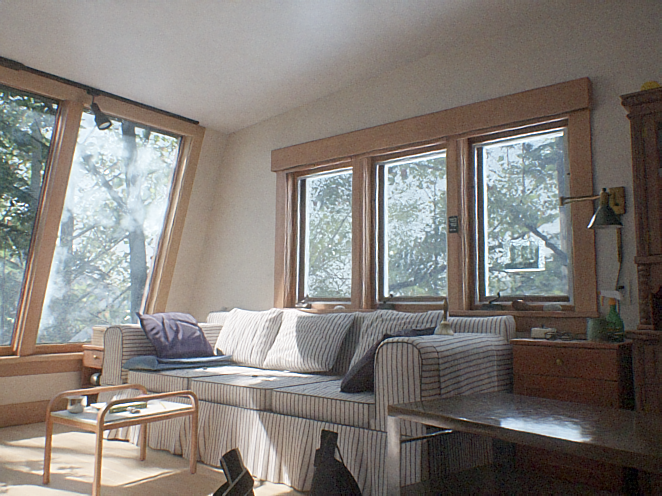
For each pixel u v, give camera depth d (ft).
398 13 9.707
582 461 7.884
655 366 7.132
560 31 9.649
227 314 13.530
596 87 9.197
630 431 5.167
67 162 12.014
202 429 9.444
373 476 7.318
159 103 12.870
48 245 12.128
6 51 10.341
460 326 9.661
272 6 9.367
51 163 12.095
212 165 14.837
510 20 9.896
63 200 12.139
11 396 12.111
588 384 7.904
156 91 12.260
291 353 10.807
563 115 9.339
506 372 9.014
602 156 9.045
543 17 9.783
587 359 7.940
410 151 11.583
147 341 11.766
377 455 7.317
